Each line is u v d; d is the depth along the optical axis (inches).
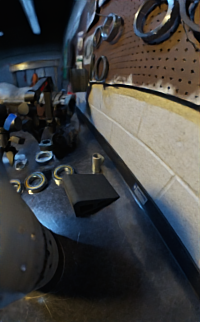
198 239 7.63
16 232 3.56
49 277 6.56
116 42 11.82
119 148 21.68
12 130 13.89
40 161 21.55
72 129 26.75
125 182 20.50
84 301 6.16
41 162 21.53
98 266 9.76
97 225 13.98
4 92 29.16
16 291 2.17
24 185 16.47
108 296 6.83
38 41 95.27
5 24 46.16
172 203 11.38
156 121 11.82
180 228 10.15
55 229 12.76
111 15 7.86
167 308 4.66
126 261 10.33
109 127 23.93
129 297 6.64
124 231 13.51
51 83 22.91
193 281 6.21
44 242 6.72
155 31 5.10
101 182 18.78
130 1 5.17
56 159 23.83
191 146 8.40
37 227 6.43
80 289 7.31
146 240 12.47
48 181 18.93
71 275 8.54
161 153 12.14
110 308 5.58
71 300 6.06
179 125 9.13
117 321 4.20
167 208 12.17
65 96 33.45
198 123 7.21
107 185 18.90
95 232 13.17
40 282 5.02
